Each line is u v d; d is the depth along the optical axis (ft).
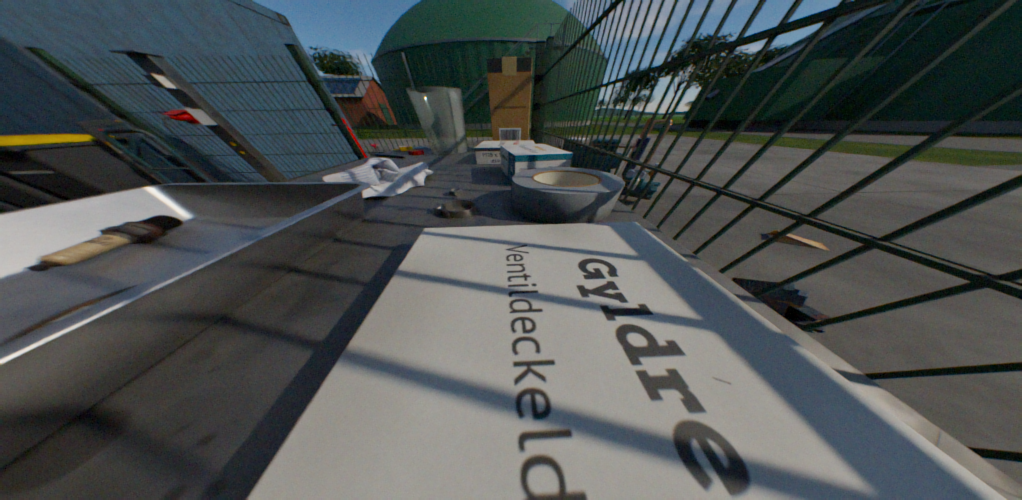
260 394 0.271
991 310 3.025
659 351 0.229
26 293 0.434
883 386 2.210
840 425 0.173
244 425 0.244
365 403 0.191
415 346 0.238
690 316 0.268
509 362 0.221
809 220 0.616
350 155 12.583
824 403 0.186
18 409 0.211
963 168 10.382
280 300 0.413
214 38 6.770
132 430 0.241
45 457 0.223
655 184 6.165
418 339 0.245
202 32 6.501
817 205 6.532
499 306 0.287
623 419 0.178
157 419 0.250
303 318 0.375
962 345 2.582
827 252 4.335
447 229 0.488
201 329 0.346
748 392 0.194
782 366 0.213
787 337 0.241
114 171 5.023
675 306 0.282
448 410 0.185
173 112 4.358
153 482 0.206
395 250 0.565
